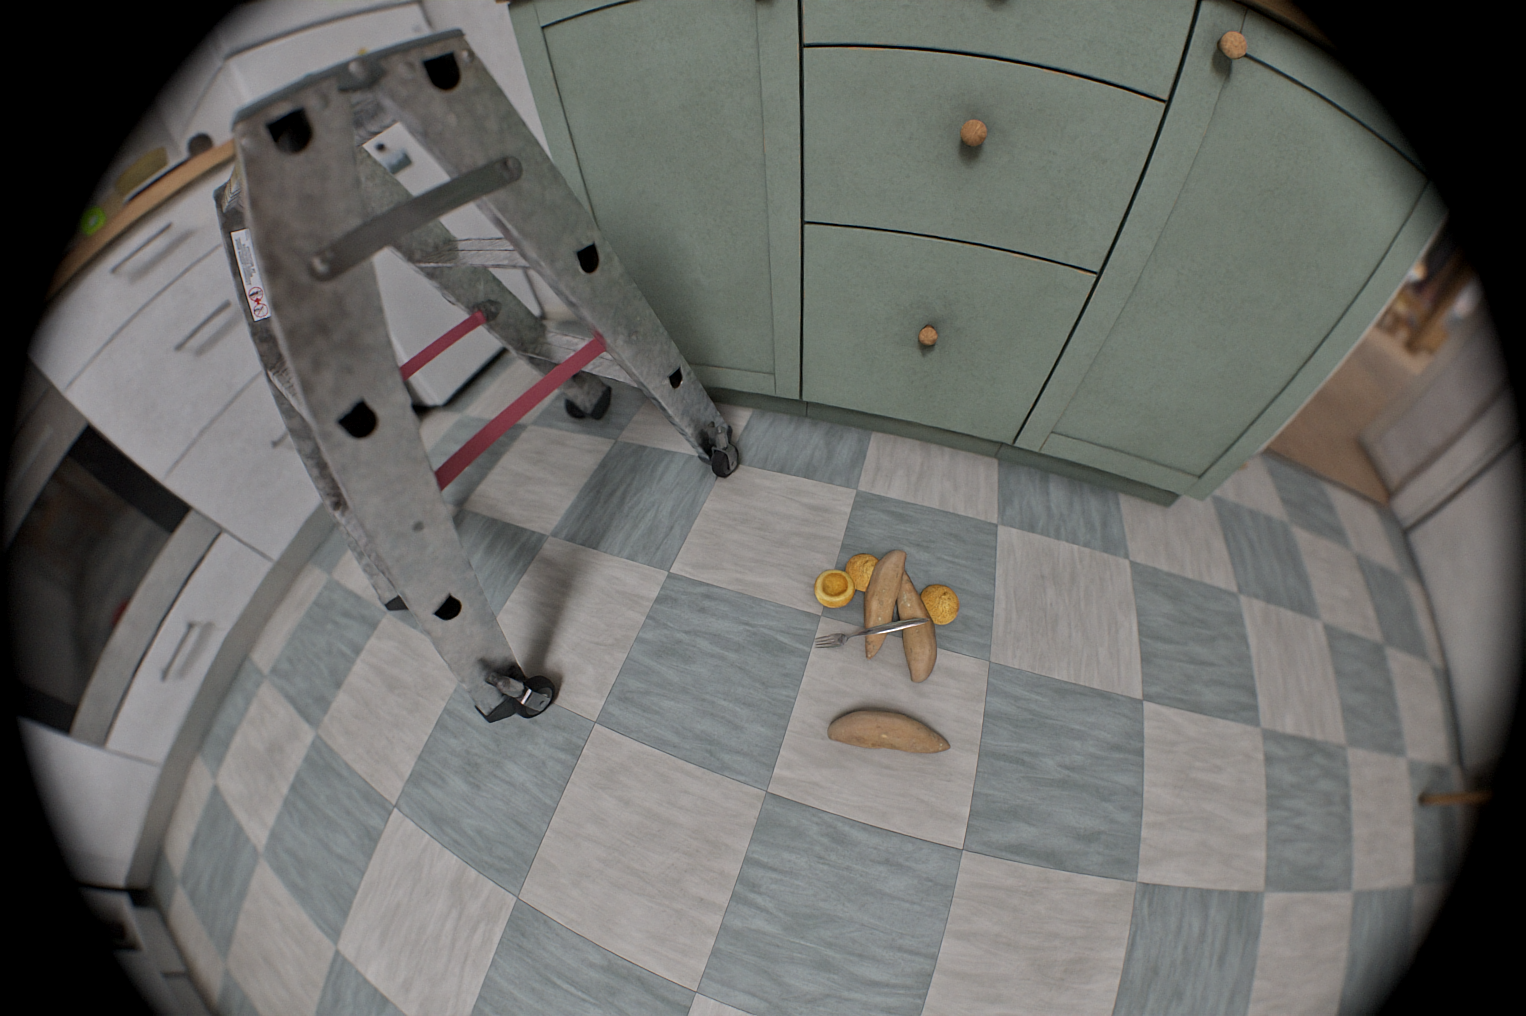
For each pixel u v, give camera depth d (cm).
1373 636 55.7
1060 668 63.8
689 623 72.8
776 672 67.3
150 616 46.1
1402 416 70.7
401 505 36.1
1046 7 23.4
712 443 86.3
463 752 61.8
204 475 54.9
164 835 45.4
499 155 27.9
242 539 66.0
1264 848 42.0
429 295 93.4
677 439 98.0
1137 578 71.2
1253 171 26.1
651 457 95.4
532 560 82.1
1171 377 53.4
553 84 43.9
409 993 40.1
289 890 46.0
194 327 44.3
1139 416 61.5
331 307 23.2
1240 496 80.3
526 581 79.4
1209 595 67.6
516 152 29.0
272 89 33.4
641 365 58.5
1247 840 43.6
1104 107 29.8
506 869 52.1
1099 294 48.8
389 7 42.7
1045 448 75.1
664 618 73.6
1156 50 21.7
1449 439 51.0
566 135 51.2
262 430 65.6
